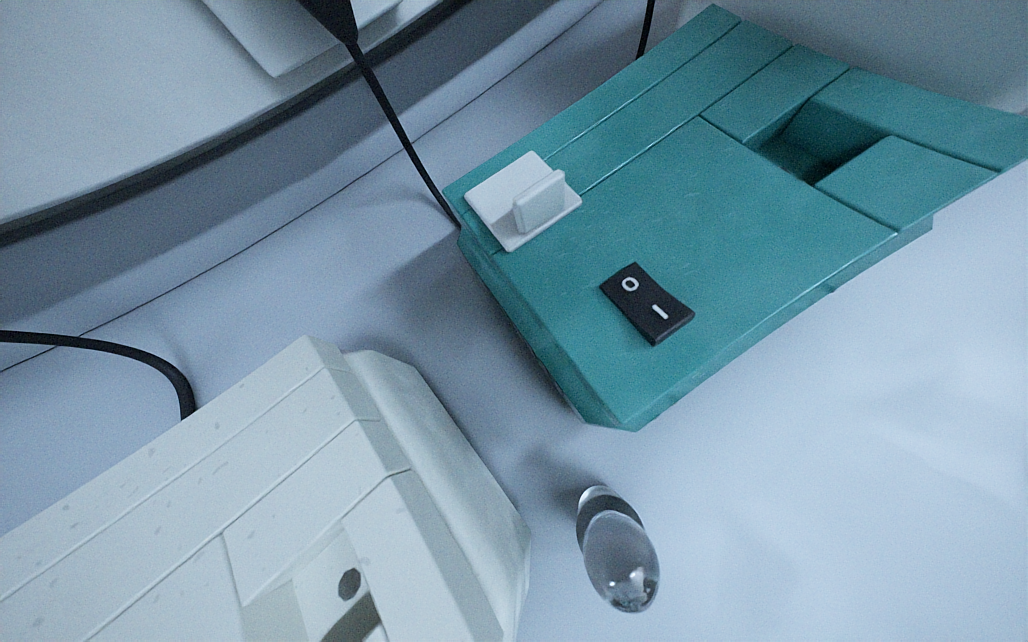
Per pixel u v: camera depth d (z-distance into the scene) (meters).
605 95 0.145
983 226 0.193
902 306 0.183
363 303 0.236
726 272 0.108
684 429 0.175
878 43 0.148
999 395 0.165
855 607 0.145
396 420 0.132
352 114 0.247
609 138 0.137
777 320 0.127
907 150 0.115
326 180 0.269
